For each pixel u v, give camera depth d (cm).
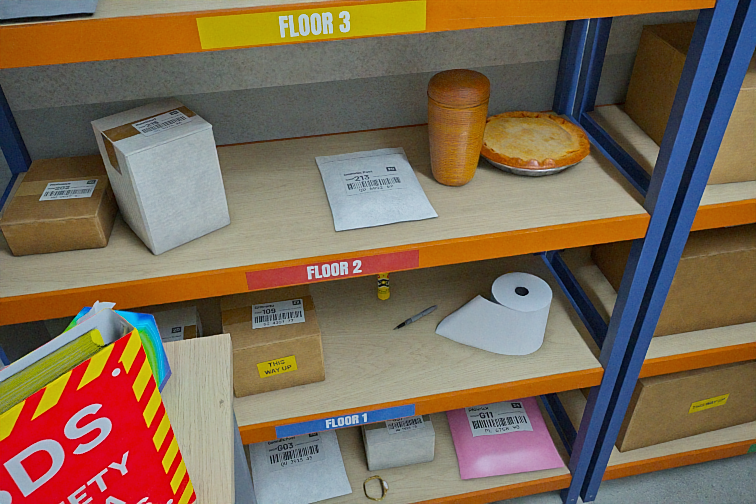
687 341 148.7
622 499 178.2
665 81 130.8
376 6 84.0
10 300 101.6
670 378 158.0
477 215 117.4
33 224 106.8
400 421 168.8
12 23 78.5
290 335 131.8
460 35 136.3
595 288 163.8
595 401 148.9
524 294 145.1
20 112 128.9
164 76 129.9
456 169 121.2
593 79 144.8
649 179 126.1
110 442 66.3
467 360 145.4
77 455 63.5
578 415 183.8
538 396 189.5
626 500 177.9
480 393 139.0
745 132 117.0
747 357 149.7
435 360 145.6
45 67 124.5
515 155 126.4
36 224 106.9
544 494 179.8
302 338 131.7
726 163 120.8
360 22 84.9
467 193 123.3
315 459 171.0
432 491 165.9
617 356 139.5
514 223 115.2
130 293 105.0
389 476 169.6
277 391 139.4
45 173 118.6
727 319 150.4
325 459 171.1
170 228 108.5
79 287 103.8
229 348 103.3
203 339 105.0
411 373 142.7
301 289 143.0
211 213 112.5
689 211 116.8
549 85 147.7
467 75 115.1
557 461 171.0
